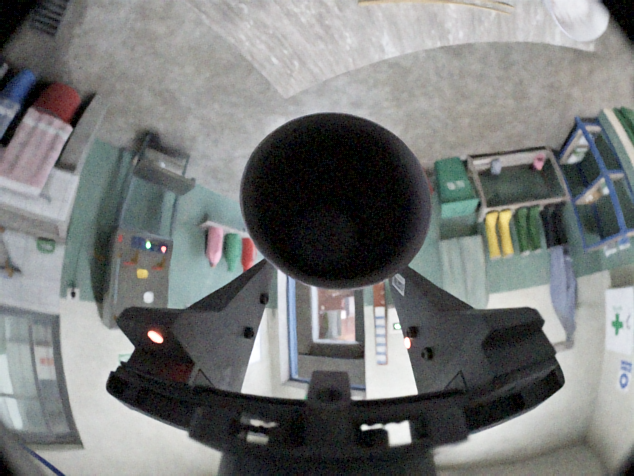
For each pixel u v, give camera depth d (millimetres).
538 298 1255
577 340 952
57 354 652
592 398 652
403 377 1701
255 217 89
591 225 1006
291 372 2419
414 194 95
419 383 84
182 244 1667
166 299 1192
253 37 218
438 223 1811
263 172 96
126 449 776
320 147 112
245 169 83
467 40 191
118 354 1023
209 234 1832
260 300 109
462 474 1094
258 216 96
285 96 344
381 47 241
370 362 1872
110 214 1116
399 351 1772
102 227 1058
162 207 1466
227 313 79
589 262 997
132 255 1024
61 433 432
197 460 1233
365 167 122
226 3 152
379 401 56
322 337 7422
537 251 1304
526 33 124
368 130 94
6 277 349
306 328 6377
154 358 57
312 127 94
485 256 1533
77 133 592
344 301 9599
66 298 771
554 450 700
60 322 700
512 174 1501
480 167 1535
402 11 172
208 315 67
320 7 178
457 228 1720
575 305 979
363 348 5469
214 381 68
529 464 769
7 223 360
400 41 225
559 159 1119
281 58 263
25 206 365
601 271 901
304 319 6464
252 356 2156
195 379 57
